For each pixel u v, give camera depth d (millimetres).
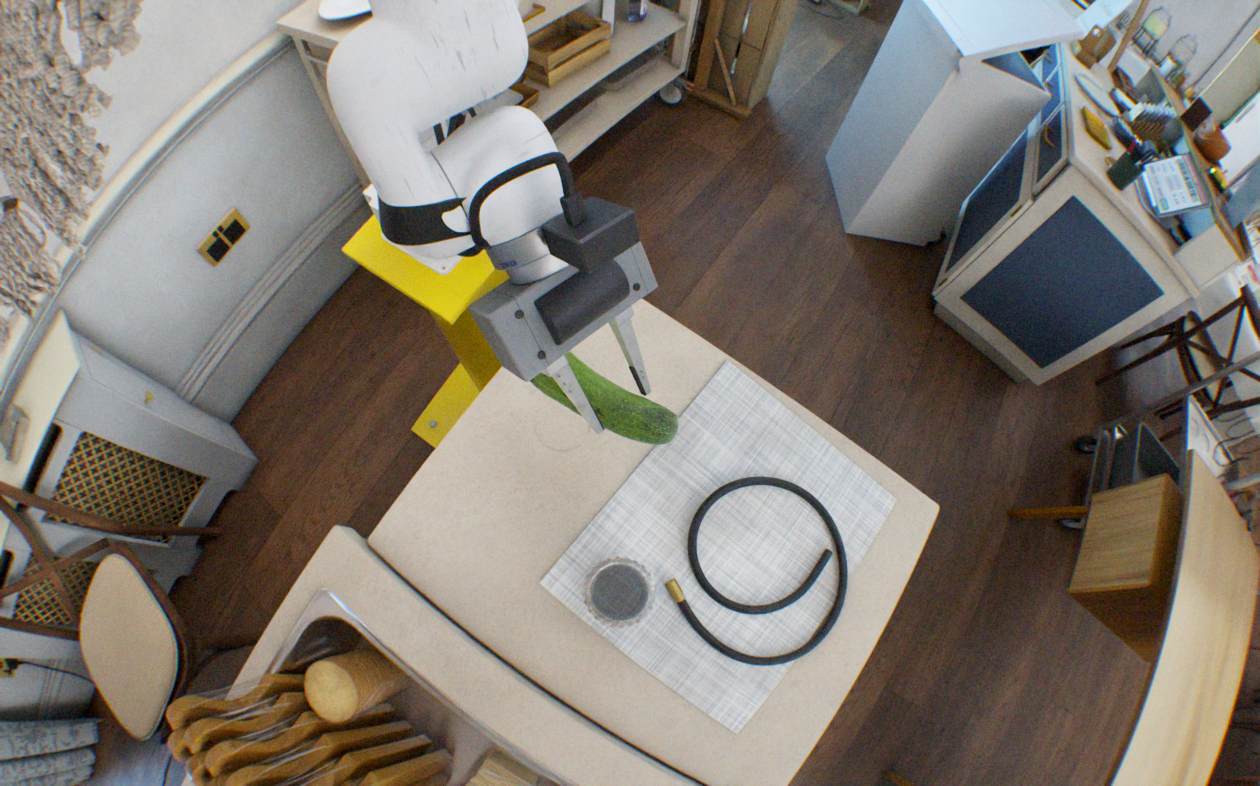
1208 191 640
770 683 475
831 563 524
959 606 1276
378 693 433
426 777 469
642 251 385
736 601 502
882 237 1683
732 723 457
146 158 584
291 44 751
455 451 527
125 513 770
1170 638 542
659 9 1461
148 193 652
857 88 2025
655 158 1701
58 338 514
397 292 1433
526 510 515
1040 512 1251
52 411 474
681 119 1790
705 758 443
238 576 1094
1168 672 519
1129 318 999
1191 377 1168
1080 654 1235
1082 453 1499
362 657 444
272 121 862
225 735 291
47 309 495
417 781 449
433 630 446
